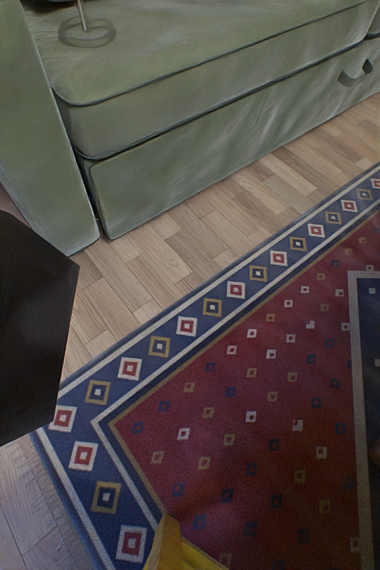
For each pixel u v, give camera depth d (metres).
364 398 0.693
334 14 0.745
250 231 0.931
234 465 0.618
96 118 0.538
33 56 0.434
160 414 0.661
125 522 0.566
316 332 0.769
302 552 0.554
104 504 0.579
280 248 0.897
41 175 0.566
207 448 0.632
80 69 0.525
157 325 0.763
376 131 1.211
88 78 0.517
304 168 1.085
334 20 0.757
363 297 0.825
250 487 0.601
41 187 0.585
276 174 1.064
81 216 0.708
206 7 0.687
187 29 0.620
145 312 0.785
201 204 0.980
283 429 0.655
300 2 0.710
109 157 0.631
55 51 0.554
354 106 1.294
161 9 0.674
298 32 0.707
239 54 0.642
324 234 0.930
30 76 0.446
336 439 0.649
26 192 0.577
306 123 1.060
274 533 0.567
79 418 0.651
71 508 0.574
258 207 0.982
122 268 0.848
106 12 0.652
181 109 0.644
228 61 0.635
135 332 0.752
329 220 0.959
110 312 0.781
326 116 1.120
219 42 0.611
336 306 0.808
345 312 0.800
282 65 0.749
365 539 0.567
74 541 0.554
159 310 0.789
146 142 0.666
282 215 0.969
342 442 0.647
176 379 0.699
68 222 0.694
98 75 0.522
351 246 0.911
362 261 0.885
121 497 0.585
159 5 0.686
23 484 0.594
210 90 0.657
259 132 0.914
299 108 0.963
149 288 0.820
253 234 0.926
